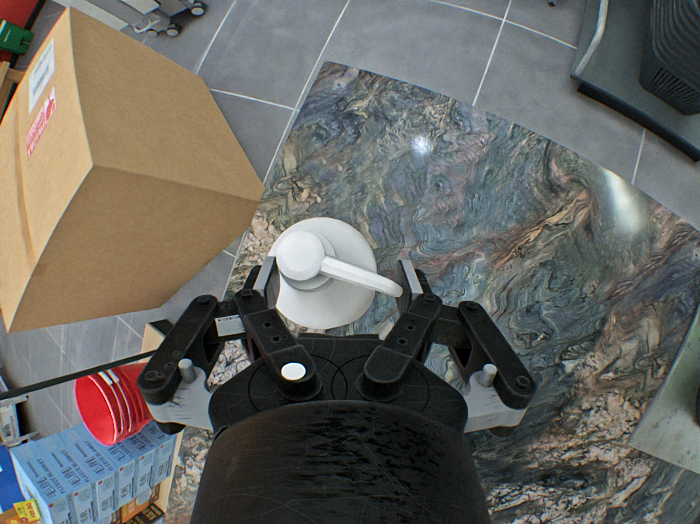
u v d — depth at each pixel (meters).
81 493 0.789
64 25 0.642
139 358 1.119
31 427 2.213
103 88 0.673
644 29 0.726
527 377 0.109
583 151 0.954
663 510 0.292
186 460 0.535
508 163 0.374
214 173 0.986
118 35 0.865
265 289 0.157
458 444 0.071
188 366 0.108
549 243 0.363
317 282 0.180
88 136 0.560
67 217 0.603
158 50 1.485
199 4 1.330
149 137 0.768
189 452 0.531
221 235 1.219
